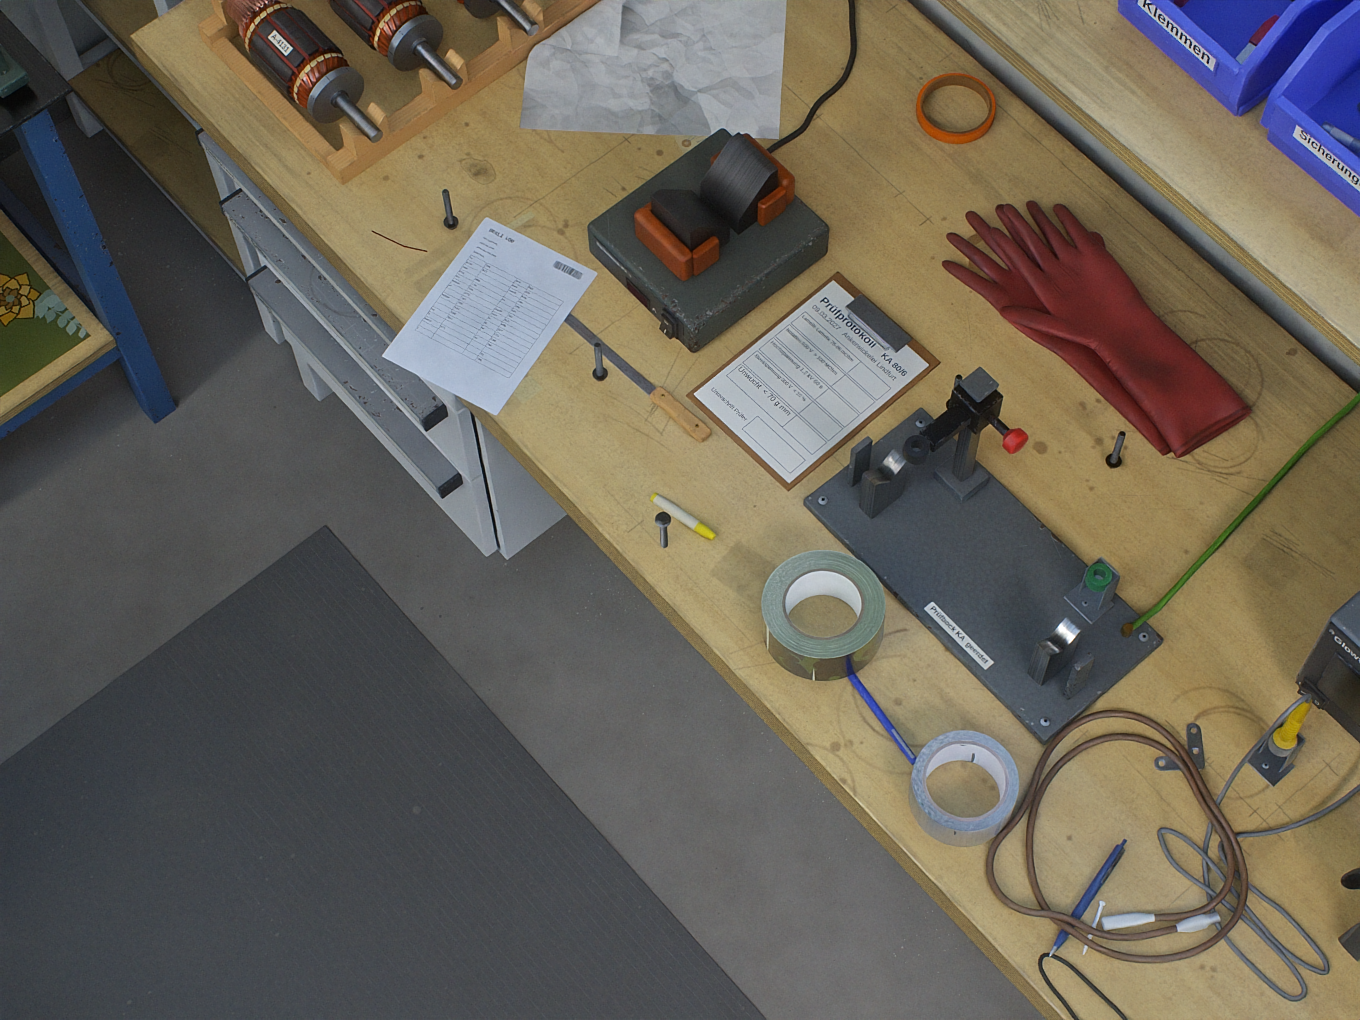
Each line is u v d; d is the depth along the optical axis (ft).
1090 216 8.676
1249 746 7.754
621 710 10.829
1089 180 8.746
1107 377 8.323
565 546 11.201
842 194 8.733
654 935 10.345
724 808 10.613
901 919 10.376
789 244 8.399
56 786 10.691
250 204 9.681
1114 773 7.719
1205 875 7.545
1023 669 7.836
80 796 10.665
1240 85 6.395
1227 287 8.533
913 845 7.619
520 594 11.094
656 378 8.397
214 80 9.000
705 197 8.444
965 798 7.688
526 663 10.938
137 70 11.860
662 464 8.245
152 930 10.385
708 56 9.015
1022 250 8.614
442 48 9.053
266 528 11.264
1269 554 8.061
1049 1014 7.456
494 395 8.371
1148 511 8.139
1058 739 7.748
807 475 8.212
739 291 8.318
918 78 8.961
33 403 10.740
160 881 10.484
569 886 10.449
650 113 8.903
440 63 8.736
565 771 10.701
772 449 8.248
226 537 11.246
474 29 9.091
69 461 11.439
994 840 7.599
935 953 10.306
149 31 9.107
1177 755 7.713
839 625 7.965
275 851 10.538
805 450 8.244
